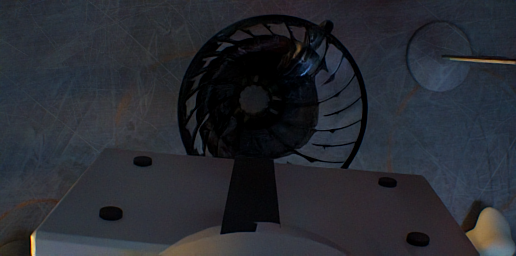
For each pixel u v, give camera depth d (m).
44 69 0.466
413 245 0.166
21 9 0.458
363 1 0.495
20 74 0.463
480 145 0.524
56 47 0.465
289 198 0.193
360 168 0.510
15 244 0.463
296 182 0.208
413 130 0.513
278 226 0.148
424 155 0.517
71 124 0.473
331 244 0.148
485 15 0.511
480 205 0.531
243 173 0.201
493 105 0.521
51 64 0.466
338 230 0.172
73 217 0.164
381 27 0.499
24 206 0.475
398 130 0.511
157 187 0.192
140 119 0.481
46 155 0.473
